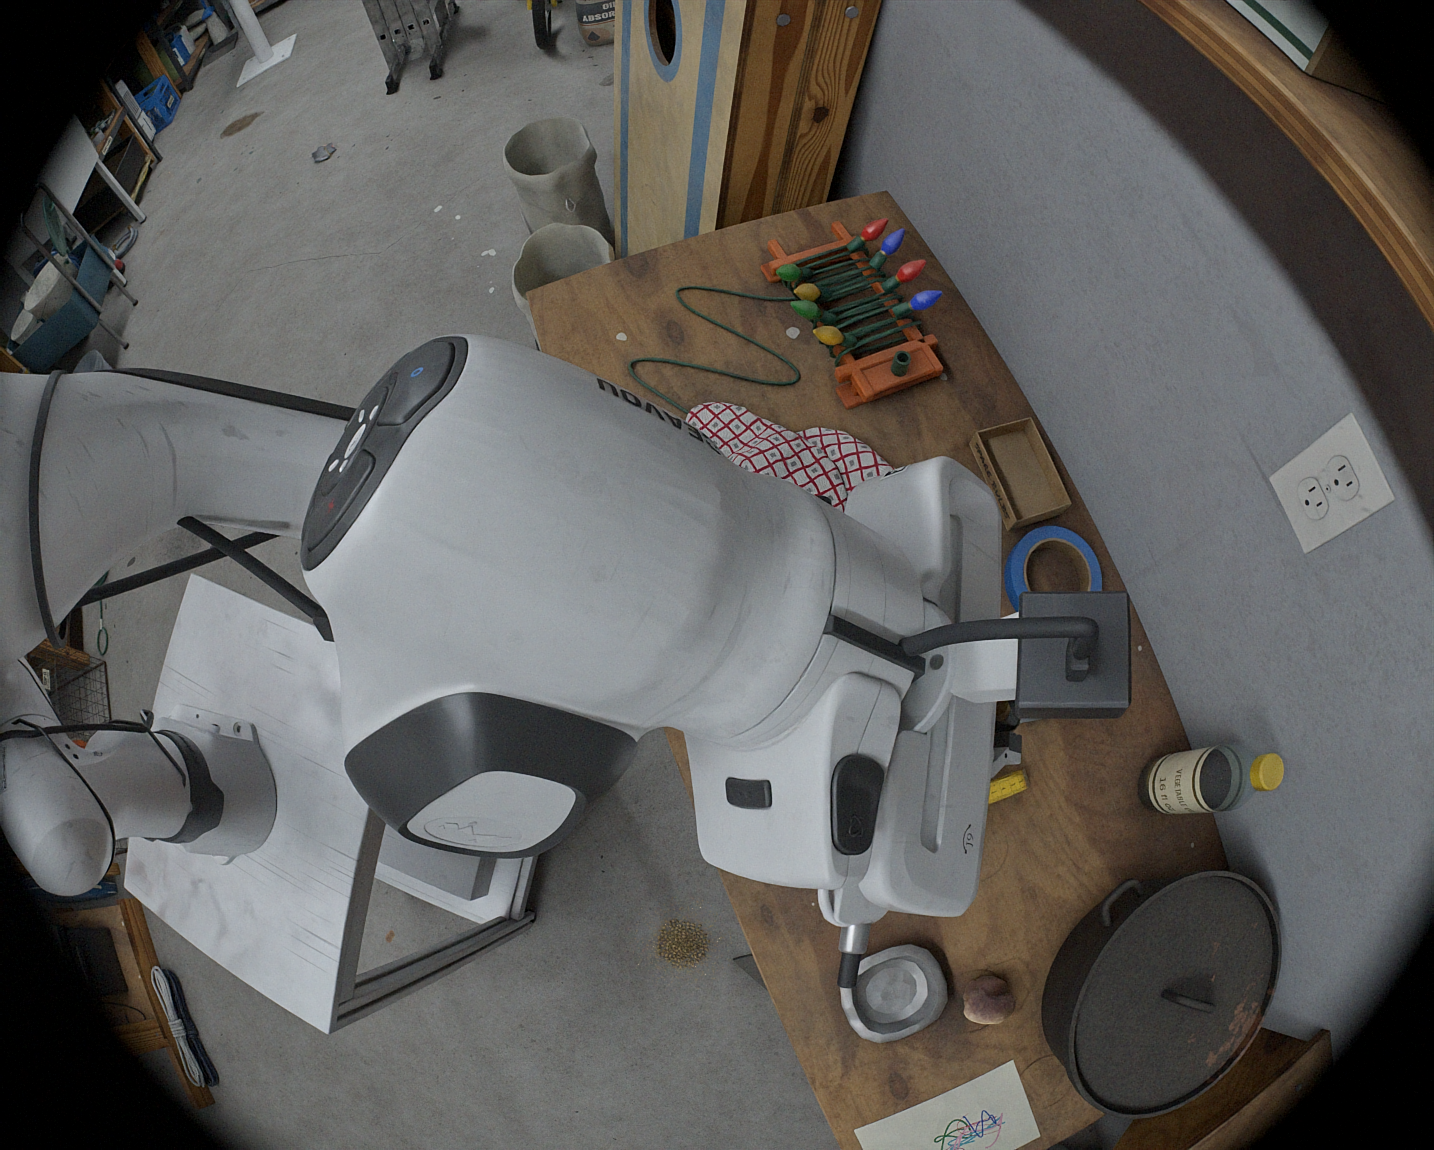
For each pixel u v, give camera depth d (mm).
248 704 675
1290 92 154
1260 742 525
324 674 689
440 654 163
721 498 180
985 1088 533
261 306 1965
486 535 144
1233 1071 477
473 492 142
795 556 197
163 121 2636
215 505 231
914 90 715
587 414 161
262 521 248
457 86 2335
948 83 645
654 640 171
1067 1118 509
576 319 832
